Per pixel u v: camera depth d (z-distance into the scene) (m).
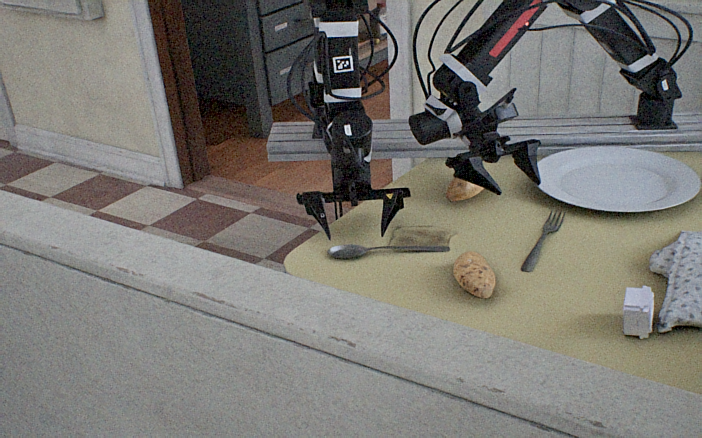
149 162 3.223
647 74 1.587
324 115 1.528
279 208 3.032
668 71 1.593
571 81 2.149
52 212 0.853
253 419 0.765
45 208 0.861
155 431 0.871
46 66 3.273
